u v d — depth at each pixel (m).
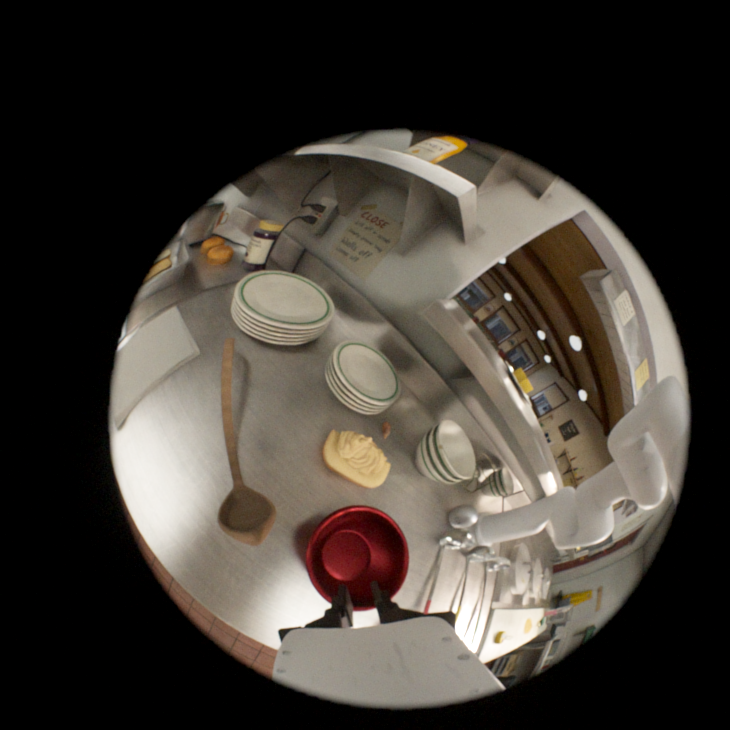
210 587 0.075
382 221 0.316
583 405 3.819
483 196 0.194
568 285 1.496
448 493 0.473
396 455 0.415
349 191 0.217
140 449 0.068
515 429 0.391
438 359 0.517
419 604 0.253
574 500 0.309
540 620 0.463
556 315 2.770
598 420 3.085
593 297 0.286
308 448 0.288
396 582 0.216
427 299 0.429
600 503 0.202
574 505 0.302
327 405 0.352
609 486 0.184
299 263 0.422
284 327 0.280
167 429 0.121
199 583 0.065
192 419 0.161
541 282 2.303
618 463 0.144
